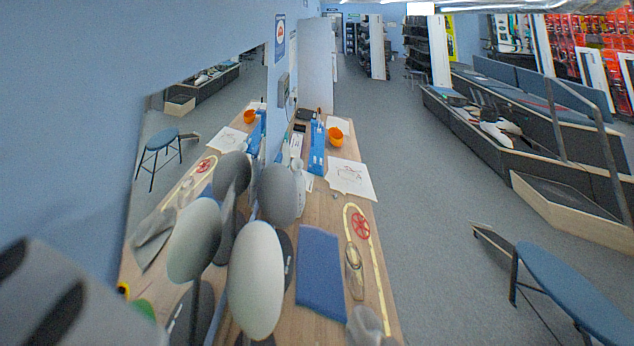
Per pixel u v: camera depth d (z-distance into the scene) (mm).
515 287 1117
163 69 356
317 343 537
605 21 3990
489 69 2761
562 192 1622
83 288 137
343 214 832
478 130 2092
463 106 2610
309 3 3104
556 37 3898
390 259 1258
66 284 176
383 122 2728
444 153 2175
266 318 441
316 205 866
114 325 154
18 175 201
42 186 216
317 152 1168
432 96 2929
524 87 2307
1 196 193
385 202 1602
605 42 3729
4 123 192
